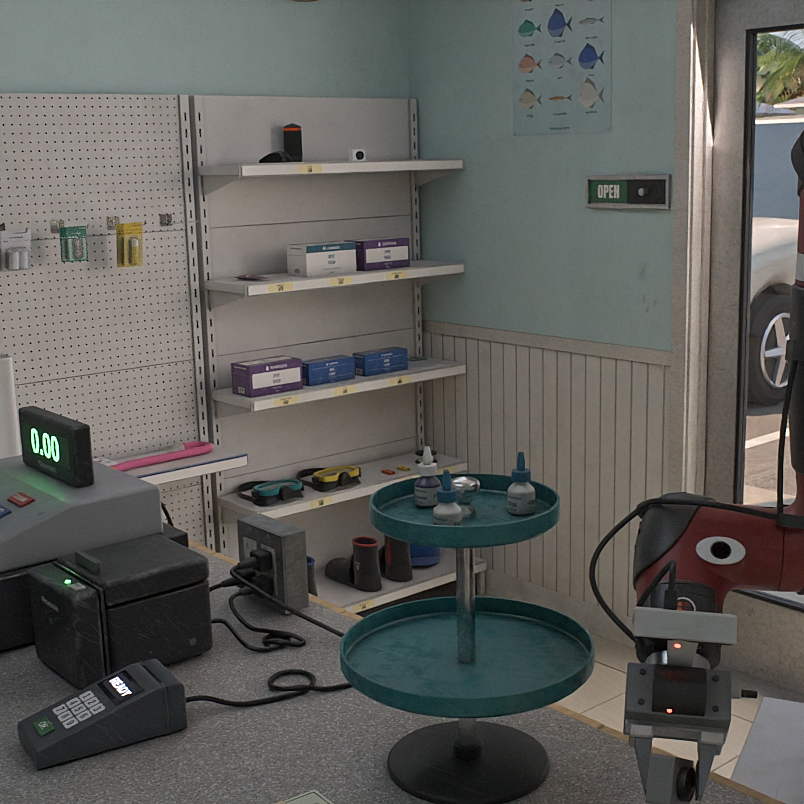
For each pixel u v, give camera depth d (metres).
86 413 3.540
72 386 3.499
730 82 3.297
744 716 3.310
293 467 4.071
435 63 4.108
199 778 1.206
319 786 1.185
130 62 3.527
